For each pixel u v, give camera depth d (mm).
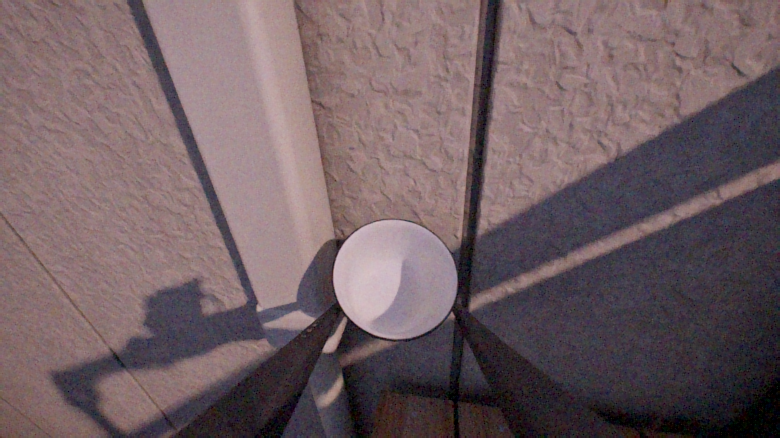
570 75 169
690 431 298
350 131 212
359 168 225
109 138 258
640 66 161
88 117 251
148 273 346
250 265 221
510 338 283
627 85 166
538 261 235
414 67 183
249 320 353
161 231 305
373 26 176
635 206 199
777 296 210
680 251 208
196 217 285
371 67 188
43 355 535
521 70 173
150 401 547
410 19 171
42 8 211
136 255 333
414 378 346
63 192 305
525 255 234
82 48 220
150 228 306
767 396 257
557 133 186
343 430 356
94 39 215
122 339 443
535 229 221
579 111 177
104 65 224
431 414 287
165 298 365
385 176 224
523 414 75
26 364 575
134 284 363
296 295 228
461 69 179
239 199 191
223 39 143
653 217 200
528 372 91
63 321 451
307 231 200
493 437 264
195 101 163
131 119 243
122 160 267
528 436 73
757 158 172
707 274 213
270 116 160
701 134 171
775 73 152
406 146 209
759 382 251
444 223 234
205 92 159
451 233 238
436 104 191
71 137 266
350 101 201
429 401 299
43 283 406
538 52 167
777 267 200
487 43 175
